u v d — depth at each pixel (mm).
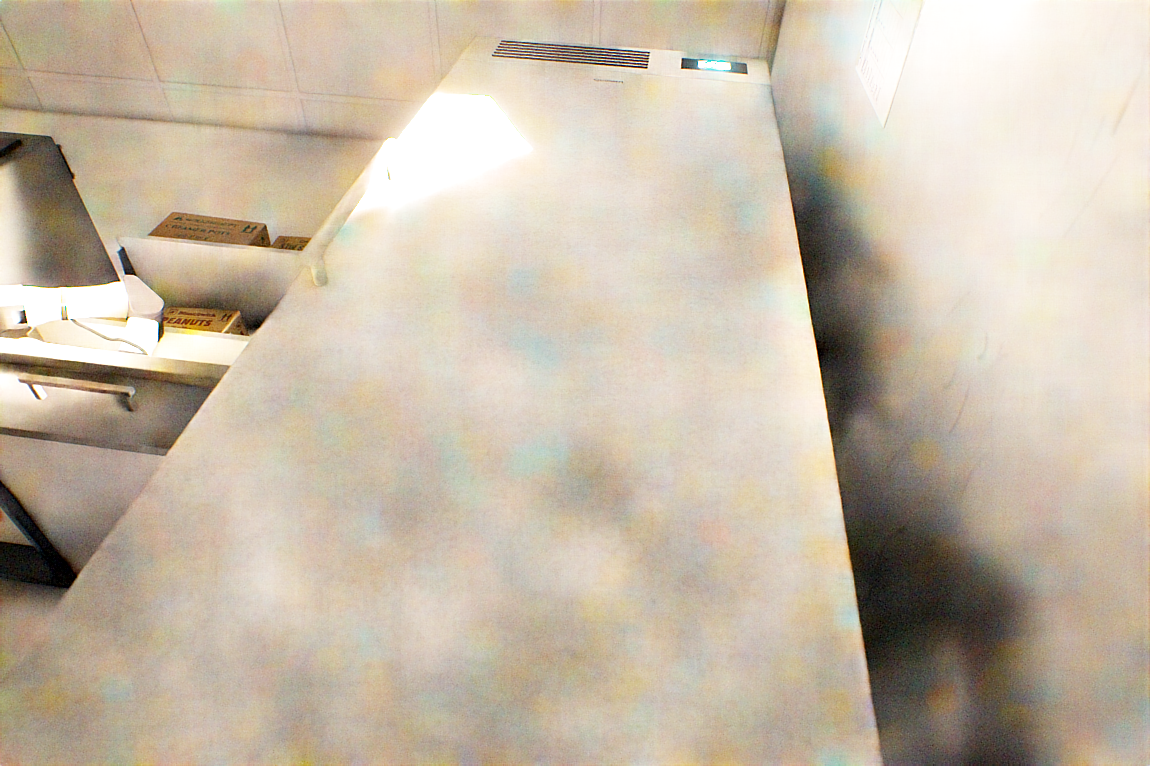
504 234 1076
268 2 2675
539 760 540
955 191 881
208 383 1055
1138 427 515
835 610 639
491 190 1172
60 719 550
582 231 1089
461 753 542
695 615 632
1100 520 545
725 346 902
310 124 2988
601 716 566
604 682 586
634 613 632
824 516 714
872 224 1202
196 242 1897
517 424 794
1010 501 675
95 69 2949
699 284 997
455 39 2677
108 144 2896
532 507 712
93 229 1884
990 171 793
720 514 713
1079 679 547
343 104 2909
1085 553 558
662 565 668
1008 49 782
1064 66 667
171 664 584
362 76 2820
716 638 617
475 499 717
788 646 613
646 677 590
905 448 949
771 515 714
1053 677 579
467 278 991
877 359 1101
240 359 857
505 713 565
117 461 1027
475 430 785
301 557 662
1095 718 524
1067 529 584
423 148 1277
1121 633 508
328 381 834
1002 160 768
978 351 775
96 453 1021
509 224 1097
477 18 2615
